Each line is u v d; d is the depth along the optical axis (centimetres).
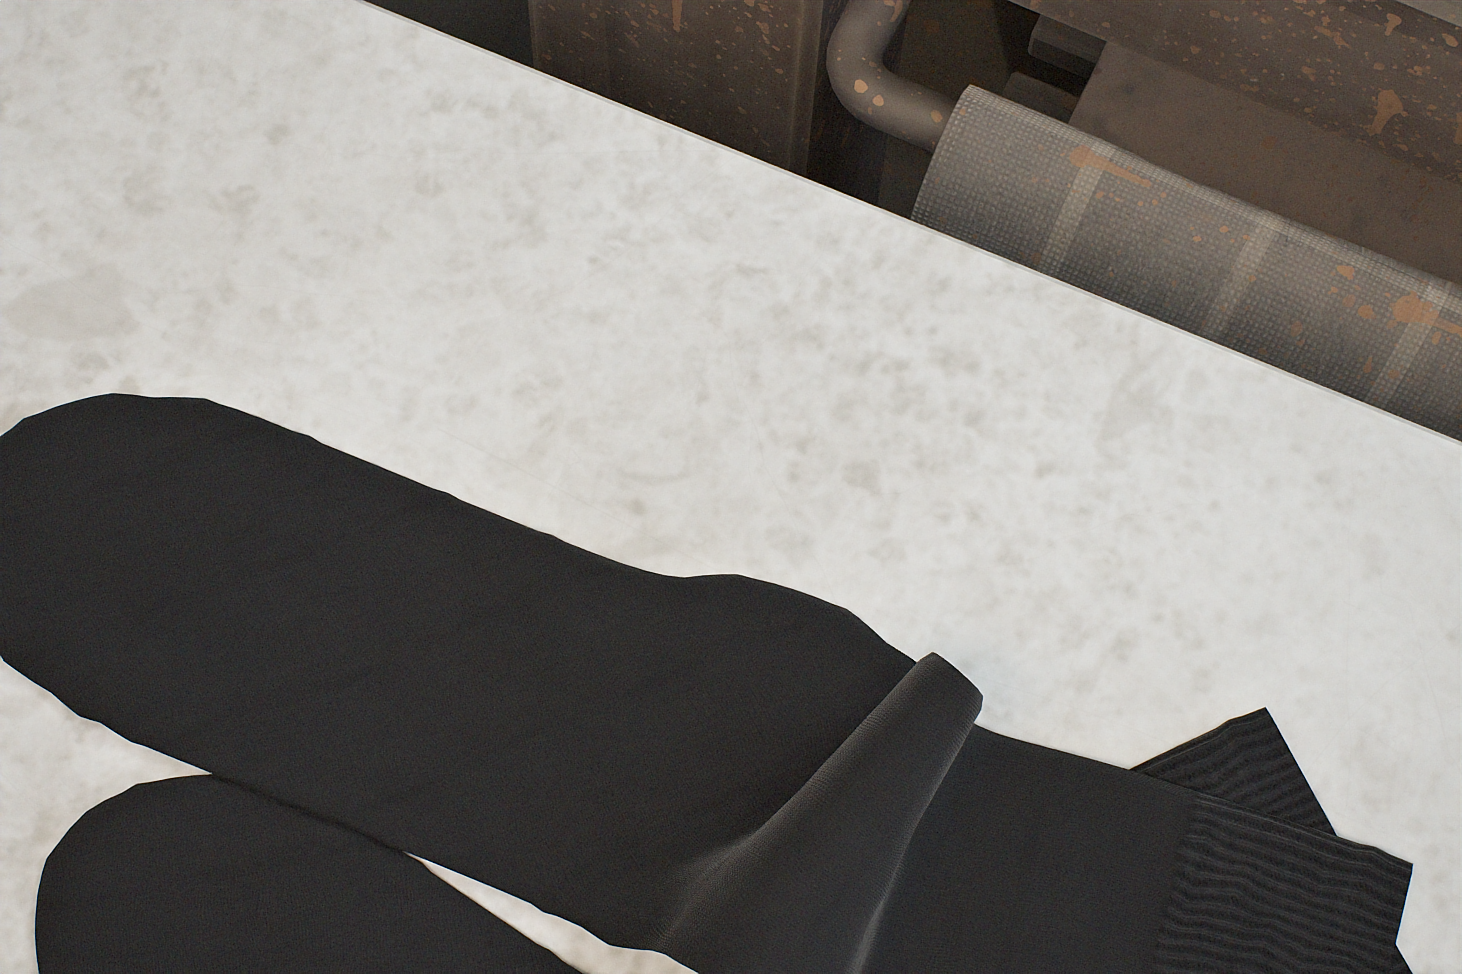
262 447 52.2
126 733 50.3
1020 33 146.7
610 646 50.9
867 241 54.1
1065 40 129.5
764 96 80.9
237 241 53.9
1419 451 52.9
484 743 50.3
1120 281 69.1
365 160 54.5
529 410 52.8
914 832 49.4
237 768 50.0
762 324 53.5
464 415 52.7
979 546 52.0
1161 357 53.4
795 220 54.3
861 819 46.9
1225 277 68.2
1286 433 53.0
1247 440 52.9
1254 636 51.6
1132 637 51.5
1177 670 51.3
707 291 53.7
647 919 48.5
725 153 54.7
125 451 52.1
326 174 54.4
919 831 49.5
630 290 53.7
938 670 47.4
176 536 51.5
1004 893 49.3
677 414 52.8
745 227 54.2
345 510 51.8
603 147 54.7
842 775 47.2
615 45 82.2
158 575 51.3
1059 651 51.4
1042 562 52.0
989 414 53.0
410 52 55.3
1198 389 53.2
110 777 50.2
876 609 51.6
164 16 55.5
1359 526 52.3
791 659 50.8
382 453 52.4
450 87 55.1
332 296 53.5
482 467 52.4
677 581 51.5
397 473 52.3
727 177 54.6
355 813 49.7
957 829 49.8
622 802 50.0
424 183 54.4
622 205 54.3
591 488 52.3
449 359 53.1
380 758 50.1
